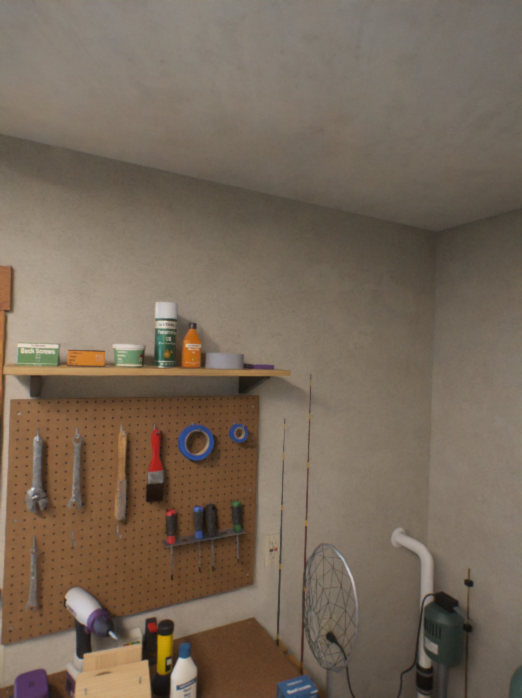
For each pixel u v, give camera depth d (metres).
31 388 1.188
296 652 1.699
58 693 1.209
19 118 1.144
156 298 1.436
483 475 1.791
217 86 0.978
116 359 1.264
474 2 0.726
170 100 1.039
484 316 1.810
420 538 2.007
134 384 1.405
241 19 0.779
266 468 1.631
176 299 1.467
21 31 0.827
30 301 1.267
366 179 1.465
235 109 1.069
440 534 1.966
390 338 1.912
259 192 1.609
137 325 1.408
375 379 1.874
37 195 1.273
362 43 0.829
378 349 1.881
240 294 1.576
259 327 1.613
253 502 1.580
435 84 0.946
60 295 1.303
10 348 1.244
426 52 0.848
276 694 1.231
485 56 0.854
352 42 0.828
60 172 1.301
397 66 0.892
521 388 1.664
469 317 1.872
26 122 1.164
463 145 1.211
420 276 1.994
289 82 0.955
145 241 1.418
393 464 1.926
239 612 1.584
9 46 0.870
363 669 1.856
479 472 1.807
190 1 0.743
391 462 1.921
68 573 1.297
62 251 1.305
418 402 1.994
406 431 1.961
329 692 1.232
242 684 1.264
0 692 1.206
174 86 0.984
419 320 1.993
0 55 0.898
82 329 1.332
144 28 0.809
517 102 1.002
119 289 1.382
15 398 1.251
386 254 1.898
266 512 1.633
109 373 1.159
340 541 1.794
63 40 0.848
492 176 1.409
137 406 1.387
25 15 0.787
